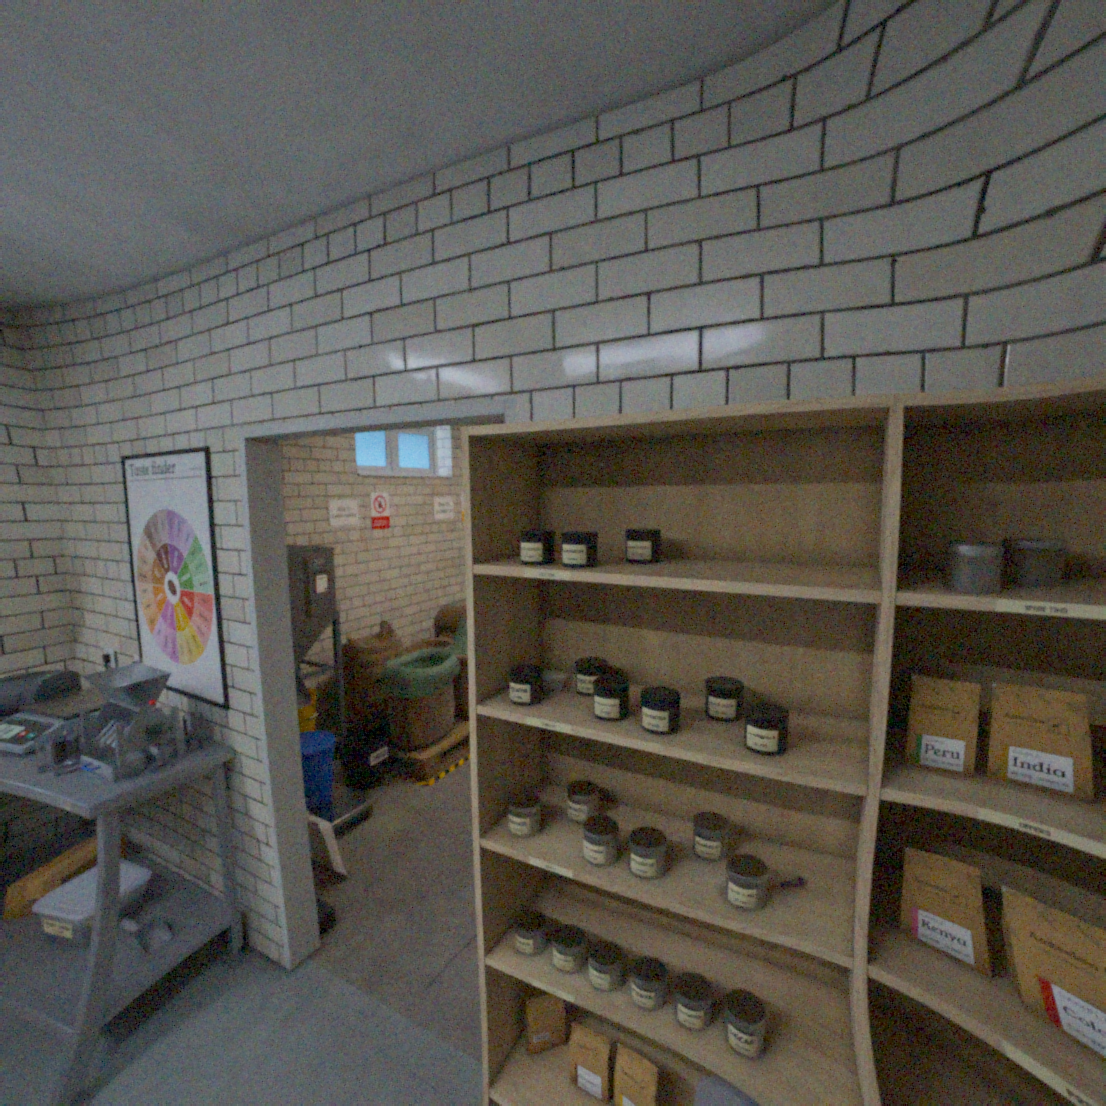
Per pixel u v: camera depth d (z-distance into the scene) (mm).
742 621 1237
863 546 1109
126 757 2133
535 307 1411
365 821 3386
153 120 1340
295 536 4145
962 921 921
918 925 954
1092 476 935
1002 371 978
